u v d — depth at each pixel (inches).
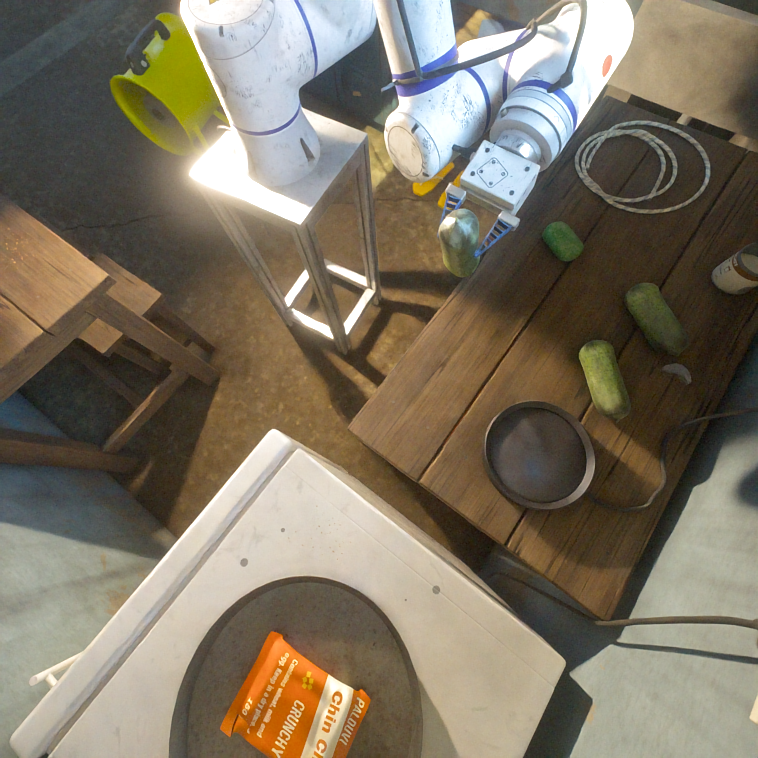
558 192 32.00
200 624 22.35
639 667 19.64
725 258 29.34
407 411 26.42
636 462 24.76
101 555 41.05
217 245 71.81
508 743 20.13
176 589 23.52
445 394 26.72
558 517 23.86
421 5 16.78
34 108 84.79
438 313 28.77
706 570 19.65
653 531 25.01
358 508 24.09
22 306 34.88
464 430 25.84
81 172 78.71
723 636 16.91
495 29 62.06
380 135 79.27
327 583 22.54
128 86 66.67
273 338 65.11
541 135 18.32
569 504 23.24
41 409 62.50
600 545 23.28
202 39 25.01
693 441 25.07
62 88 86.57
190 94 68.52
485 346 27.77
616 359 27.34
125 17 93.67
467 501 24.36
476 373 27.13
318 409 60.78
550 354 27.37
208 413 61.23
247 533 23.85
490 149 19.39
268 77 27.28
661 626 19.94
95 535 43.37
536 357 27.33
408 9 16.85
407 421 26.20
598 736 19.41
